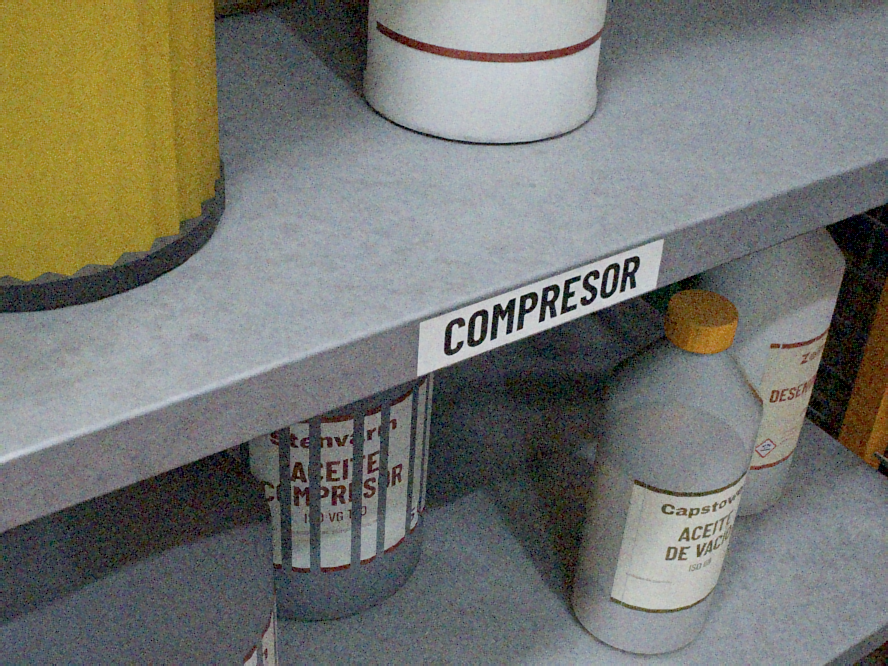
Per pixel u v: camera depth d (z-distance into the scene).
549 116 0.476
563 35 0.458
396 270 0.404
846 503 0.862
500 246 0.418
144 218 0.381
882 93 0.539
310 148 0.469
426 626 0.760
